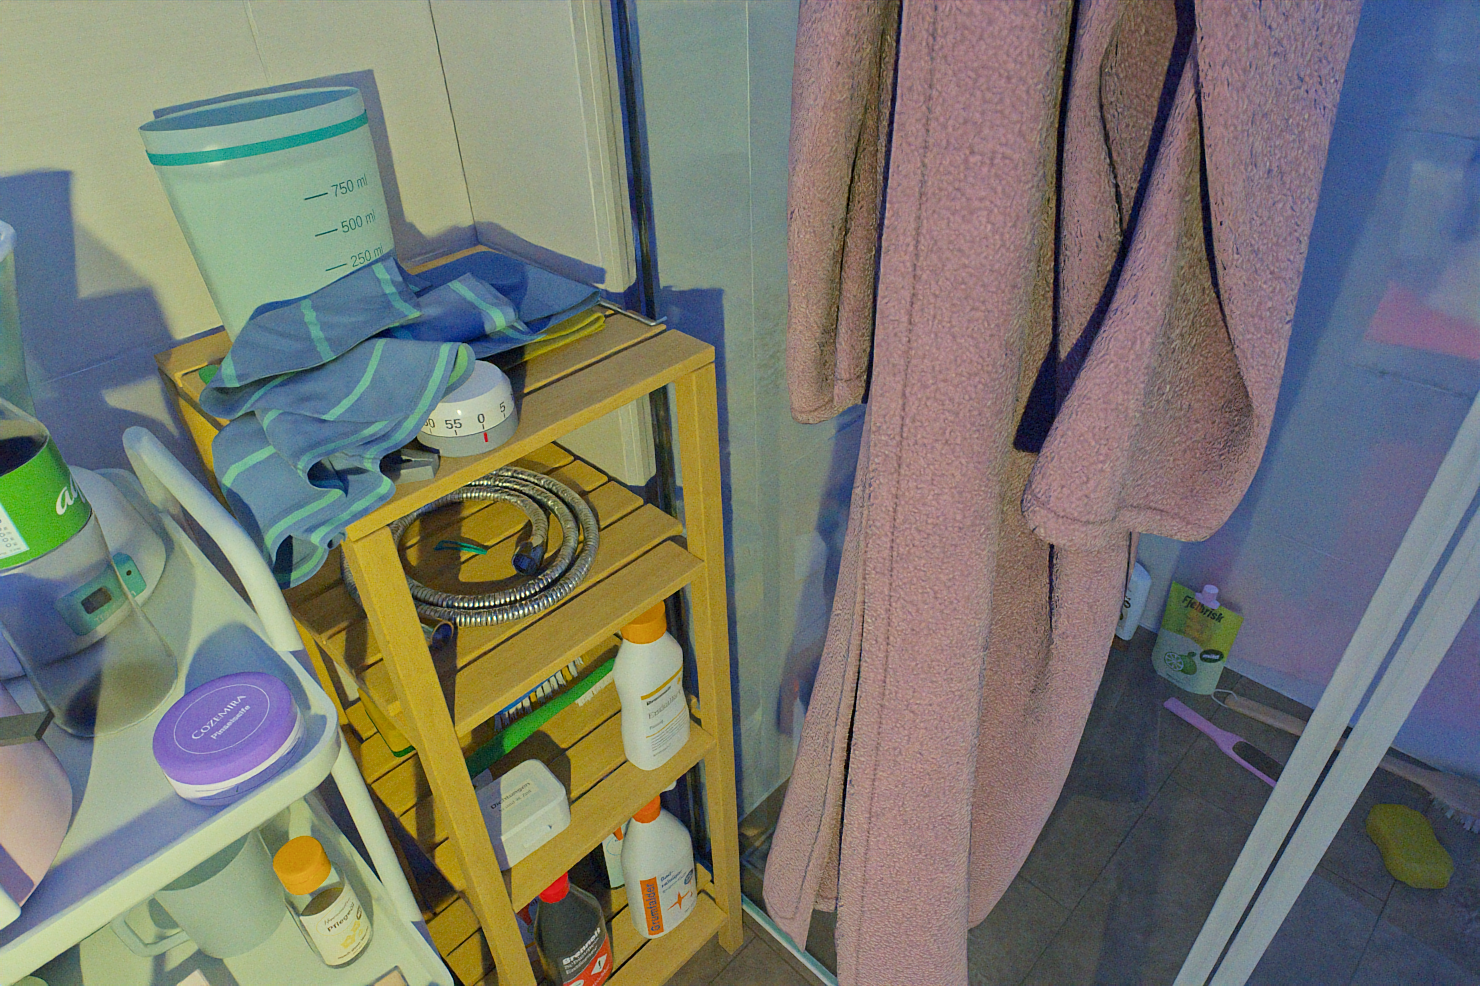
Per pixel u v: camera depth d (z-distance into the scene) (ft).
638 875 3.449
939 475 1.421
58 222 2.176
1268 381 1.248
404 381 1.912
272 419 1.875
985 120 1.156
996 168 1.183
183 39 2.207
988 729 2.154
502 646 2.406
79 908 1.377
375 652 2.403
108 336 2.346
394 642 1.955
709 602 2.757
